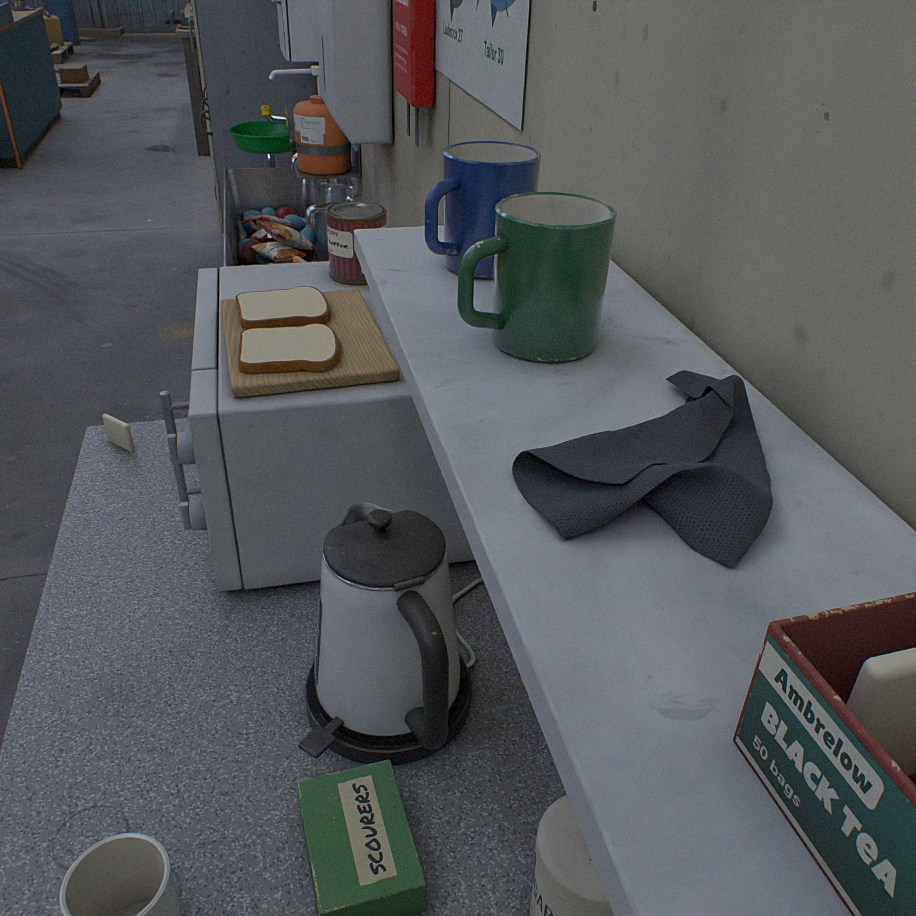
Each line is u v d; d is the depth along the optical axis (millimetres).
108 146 6871
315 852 719
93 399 3310
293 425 931
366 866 709
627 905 260
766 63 512
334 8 1658
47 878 739
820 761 259
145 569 1090
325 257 2547
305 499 988
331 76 1729
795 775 273
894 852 232
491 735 882
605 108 746
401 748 839
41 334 3802
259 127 3339
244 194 3027
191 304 4142
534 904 693
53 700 905
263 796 814
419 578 761
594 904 624
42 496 2754
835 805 255
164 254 4737
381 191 2091
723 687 331
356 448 966
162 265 4589
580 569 389
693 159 607
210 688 925
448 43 1265
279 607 1037
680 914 254
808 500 442
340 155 2404
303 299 1097
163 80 9649
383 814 751
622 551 401
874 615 288
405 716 829
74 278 4390
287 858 761
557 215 587
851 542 412
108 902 698
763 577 388
